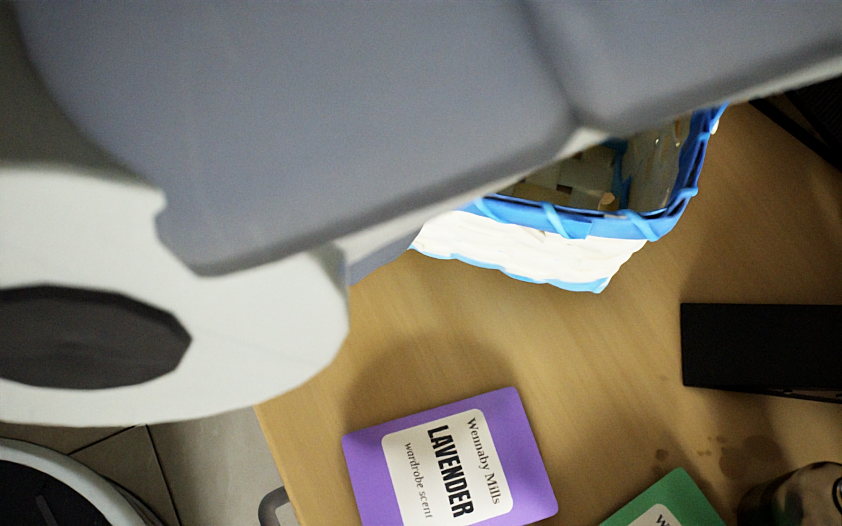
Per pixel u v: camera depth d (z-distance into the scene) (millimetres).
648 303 473
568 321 465
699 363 453
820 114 508
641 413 444
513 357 454
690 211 502
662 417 444
